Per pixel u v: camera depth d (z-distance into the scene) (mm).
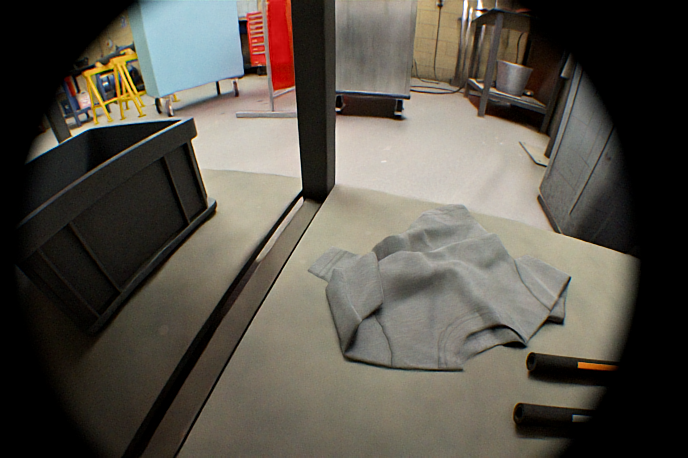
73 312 236
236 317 302
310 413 211
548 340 243
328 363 248
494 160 1056
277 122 1403
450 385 223
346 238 382
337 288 285
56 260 198
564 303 276
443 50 2792
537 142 1364
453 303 291
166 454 181
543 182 759
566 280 289
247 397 220
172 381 233
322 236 386
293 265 345
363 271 311
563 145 622
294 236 408
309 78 335
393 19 999
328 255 354
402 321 275
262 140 1187
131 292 298
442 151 1089
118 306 279
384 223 406
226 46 1782
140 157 265
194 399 226
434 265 314
